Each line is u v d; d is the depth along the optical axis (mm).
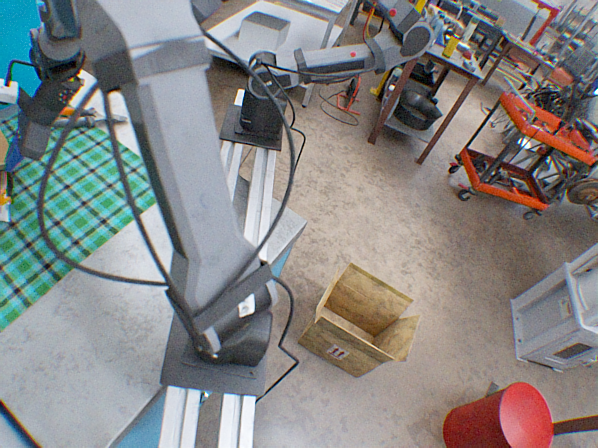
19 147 423
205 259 255
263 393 381
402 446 1288
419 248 2059
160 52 179
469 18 3914
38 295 412
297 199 2051
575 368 1757
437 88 2911
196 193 231
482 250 2208
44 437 310
